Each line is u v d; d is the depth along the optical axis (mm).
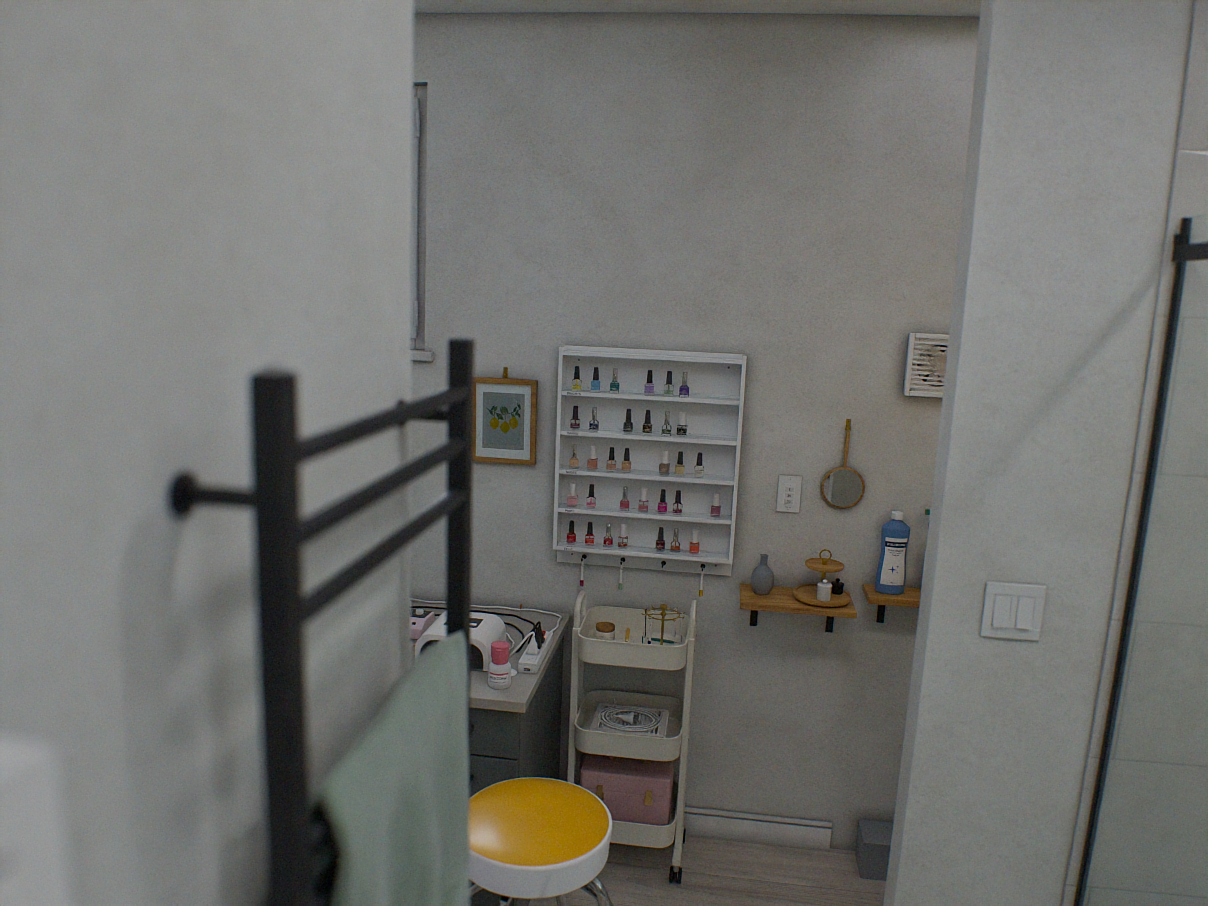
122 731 669
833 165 2574
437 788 1128
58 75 561
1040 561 1758
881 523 2735
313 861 900
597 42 2604
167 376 699
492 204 2730
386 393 1162
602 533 2852
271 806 751
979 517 1759
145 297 666
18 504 554
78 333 598
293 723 737
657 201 2661
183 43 687
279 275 865
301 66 876
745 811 2965
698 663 2896
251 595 851
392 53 1101
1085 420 1699
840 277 2626
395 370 1188
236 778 841
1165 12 1557
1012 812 1856
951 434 1739
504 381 2795
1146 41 1570
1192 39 1552
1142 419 1677
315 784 1018
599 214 2691
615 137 2645
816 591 2722
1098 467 1711
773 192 2610
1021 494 1740
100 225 611
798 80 2546
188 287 719
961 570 1783
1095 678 1782
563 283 2742
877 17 2487
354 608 1101
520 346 2795
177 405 715
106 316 624
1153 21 1563
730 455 2751
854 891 2731
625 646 2591
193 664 760
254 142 802
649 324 2728
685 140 2619
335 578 825
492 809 2059
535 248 2735
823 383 2686
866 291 2622
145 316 667
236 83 765
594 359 2758
